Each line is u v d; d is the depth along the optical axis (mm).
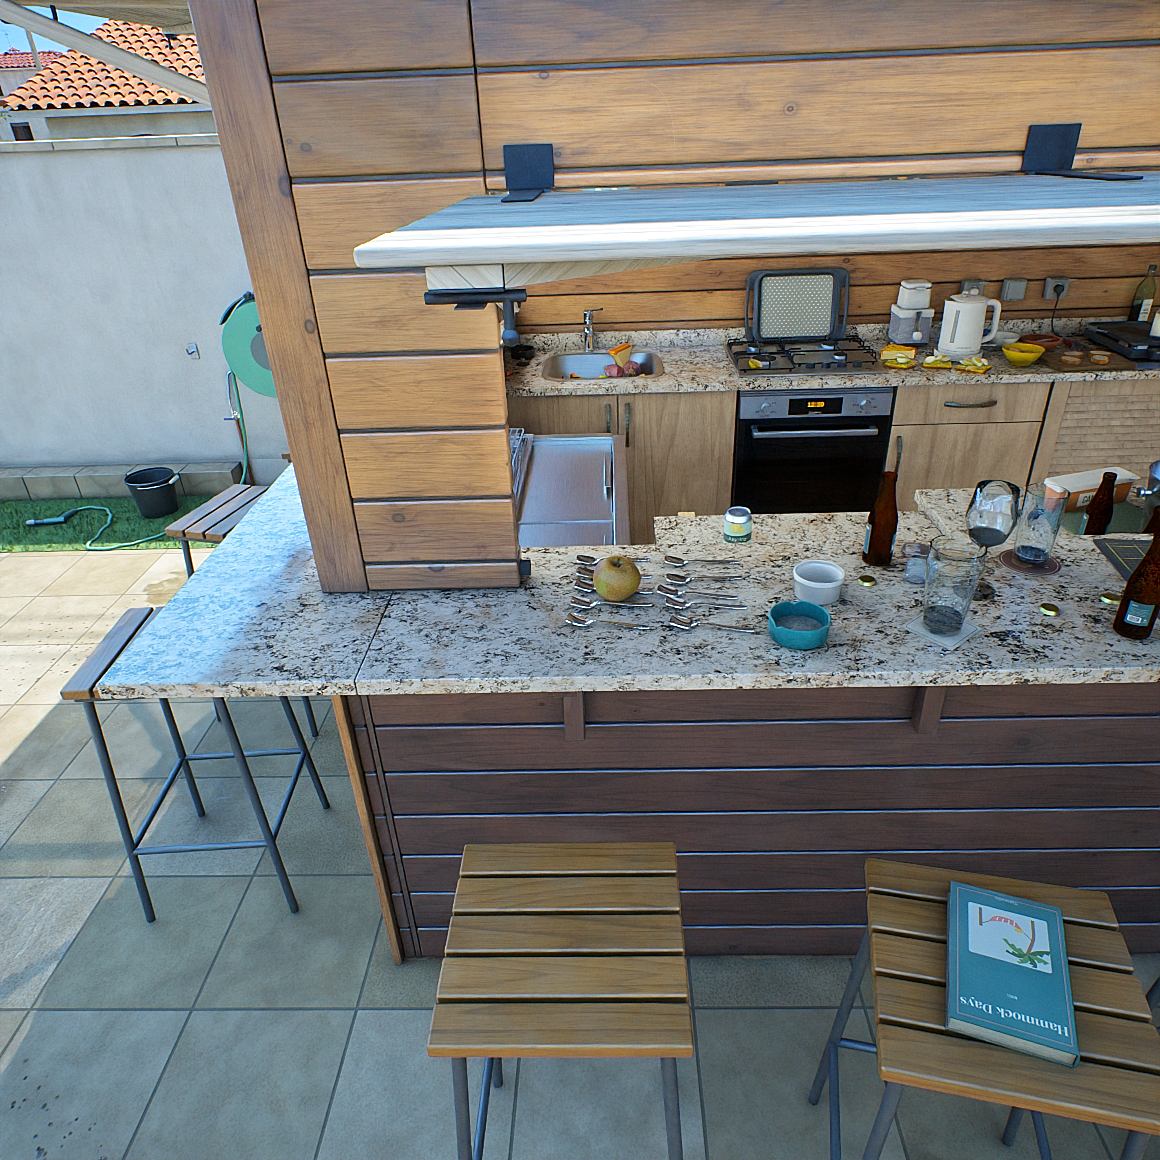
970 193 901
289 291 1281
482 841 1877
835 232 613
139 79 13904
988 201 797
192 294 4300
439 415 1376
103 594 3770
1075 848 1861
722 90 1137
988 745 1709
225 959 2107
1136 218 613
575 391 3237
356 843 2428
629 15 1096
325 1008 1982
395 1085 1819
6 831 2517
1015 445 3335
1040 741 1701
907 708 1664
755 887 1937
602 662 1332
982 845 1854
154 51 14812
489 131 1167
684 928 2016
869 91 1134
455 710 1689
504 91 1142
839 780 1764
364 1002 1992
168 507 4473
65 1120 1779
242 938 2159
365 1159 1692
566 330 3719
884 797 1786
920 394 3238
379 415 1378
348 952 2112
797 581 1465
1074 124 1145
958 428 3304
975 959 1164
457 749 1741
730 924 2015
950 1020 1101
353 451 1412
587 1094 1788
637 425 3323
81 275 4263
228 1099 1805
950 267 3556
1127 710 1656
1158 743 1697
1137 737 1691
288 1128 1749
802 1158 1666
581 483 2355
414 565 1523
